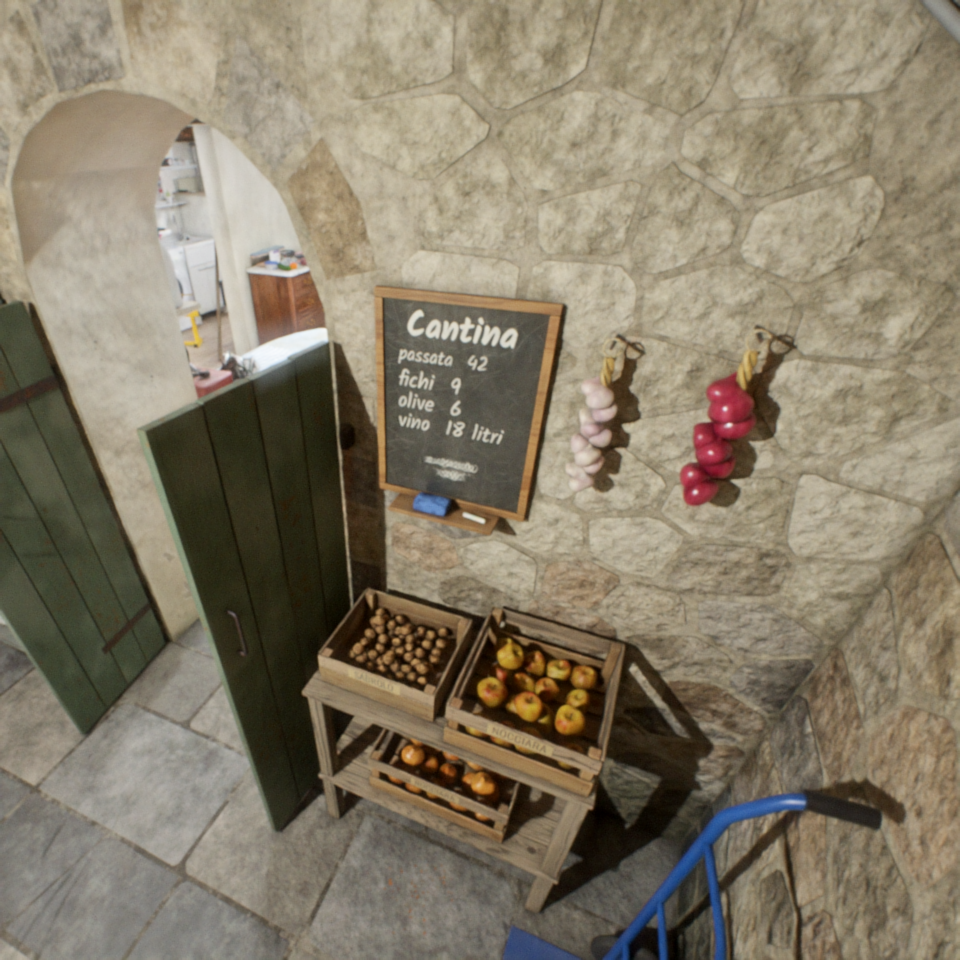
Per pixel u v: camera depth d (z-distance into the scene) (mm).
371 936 1673
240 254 4888
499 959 1624
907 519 1004
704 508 1151
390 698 1416
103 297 1834
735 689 1396
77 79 1178
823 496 1039
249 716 1493
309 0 927
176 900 1757
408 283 1136
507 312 1073
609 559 1325
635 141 857
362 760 1807
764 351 945
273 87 1028
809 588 1159
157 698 2374
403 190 1039
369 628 1572
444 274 1095
